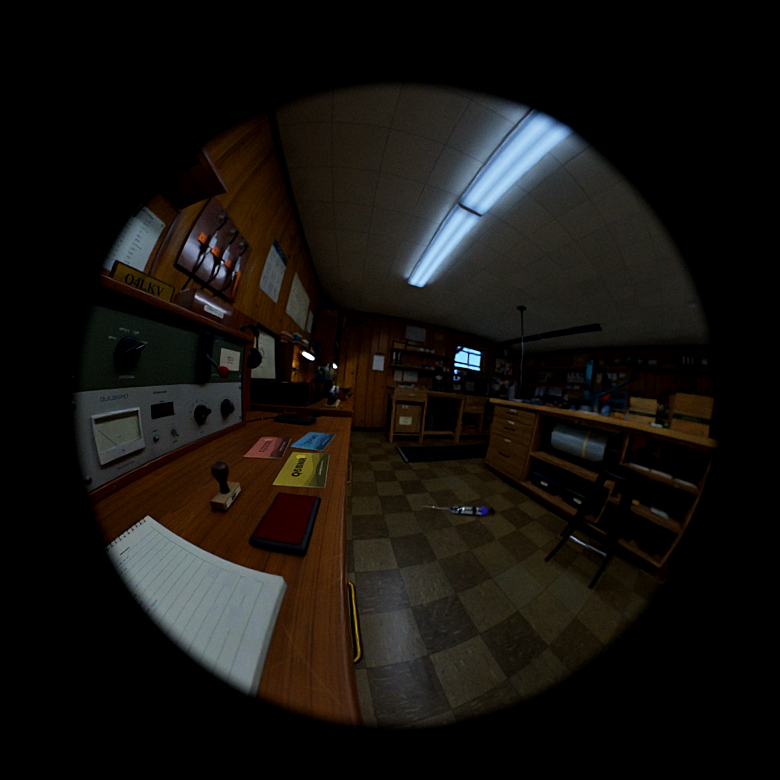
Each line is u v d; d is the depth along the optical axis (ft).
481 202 1.944
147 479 0.297
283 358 3.873
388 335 10.389
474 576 1.941
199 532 0.284
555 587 1.244
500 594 1.490
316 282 6.037
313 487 0.792
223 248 1.123
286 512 0.522
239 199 0.859
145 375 0.345
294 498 0.617
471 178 1.513
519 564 1.981
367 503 3.987
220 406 1.100
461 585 1.801
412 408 9.094
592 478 2.329
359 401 10.507
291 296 4.051
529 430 4.412
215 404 1.030
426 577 2.012
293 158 0.949
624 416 2.096
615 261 1.537
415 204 2.476
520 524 3.073
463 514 3.702
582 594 0.856
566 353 9.587
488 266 4.306
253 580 0.224
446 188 1.902
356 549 2.517
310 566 0.360
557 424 3.775
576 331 5.966
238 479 0.666
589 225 1.229
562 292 4.074
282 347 3.825
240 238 1.326
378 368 10.401
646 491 1.338
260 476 0.759
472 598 1.531
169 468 0.465
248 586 0.202
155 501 0.248
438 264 4.555
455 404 10.742
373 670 0.549
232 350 1.191
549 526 2.756
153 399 0.415
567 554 1.795
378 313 9.895
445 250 3.820
